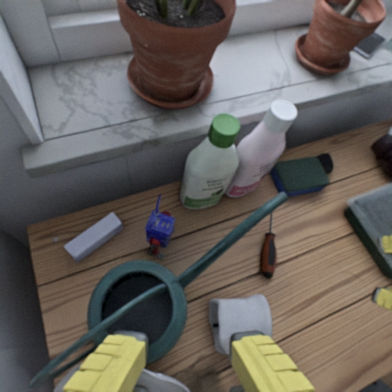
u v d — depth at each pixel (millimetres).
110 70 447
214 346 408
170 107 404
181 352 400
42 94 409
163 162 545
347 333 438
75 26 406
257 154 400
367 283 478
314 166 534
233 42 514
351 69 521
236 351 131
